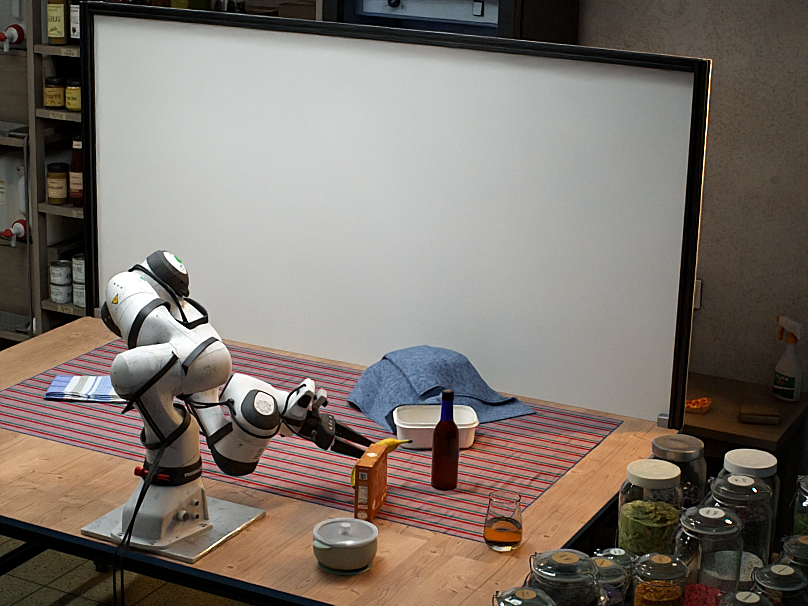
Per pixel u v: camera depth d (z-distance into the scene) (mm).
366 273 4513
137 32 4659
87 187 4839
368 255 4497
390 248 4461
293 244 4595
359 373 4528
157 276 3677
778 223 4686
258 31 4482
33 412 4172
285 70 4474
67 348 4660
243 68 4531
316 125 4472
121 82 4724
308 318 4632
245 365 4564
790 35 4541
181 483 3469
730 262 4779
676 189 4062
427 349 4318
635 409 4254
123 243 4858
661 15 4695
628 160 4100
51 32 5157
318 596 3263
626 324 4208
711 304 4836
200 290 4774
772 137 4634
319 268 4576
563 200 4204
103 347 4674
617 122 4089
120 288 3579
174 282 3685
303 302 4627
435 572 3380
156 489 3460
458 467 3913
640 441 4104
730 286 4796
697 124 3974
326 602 3240
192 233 4739
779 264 4713
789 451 4701
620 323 4215
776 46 4566
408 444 4003
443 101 4287
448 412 3737
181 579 3405
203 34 4563
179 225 4753
